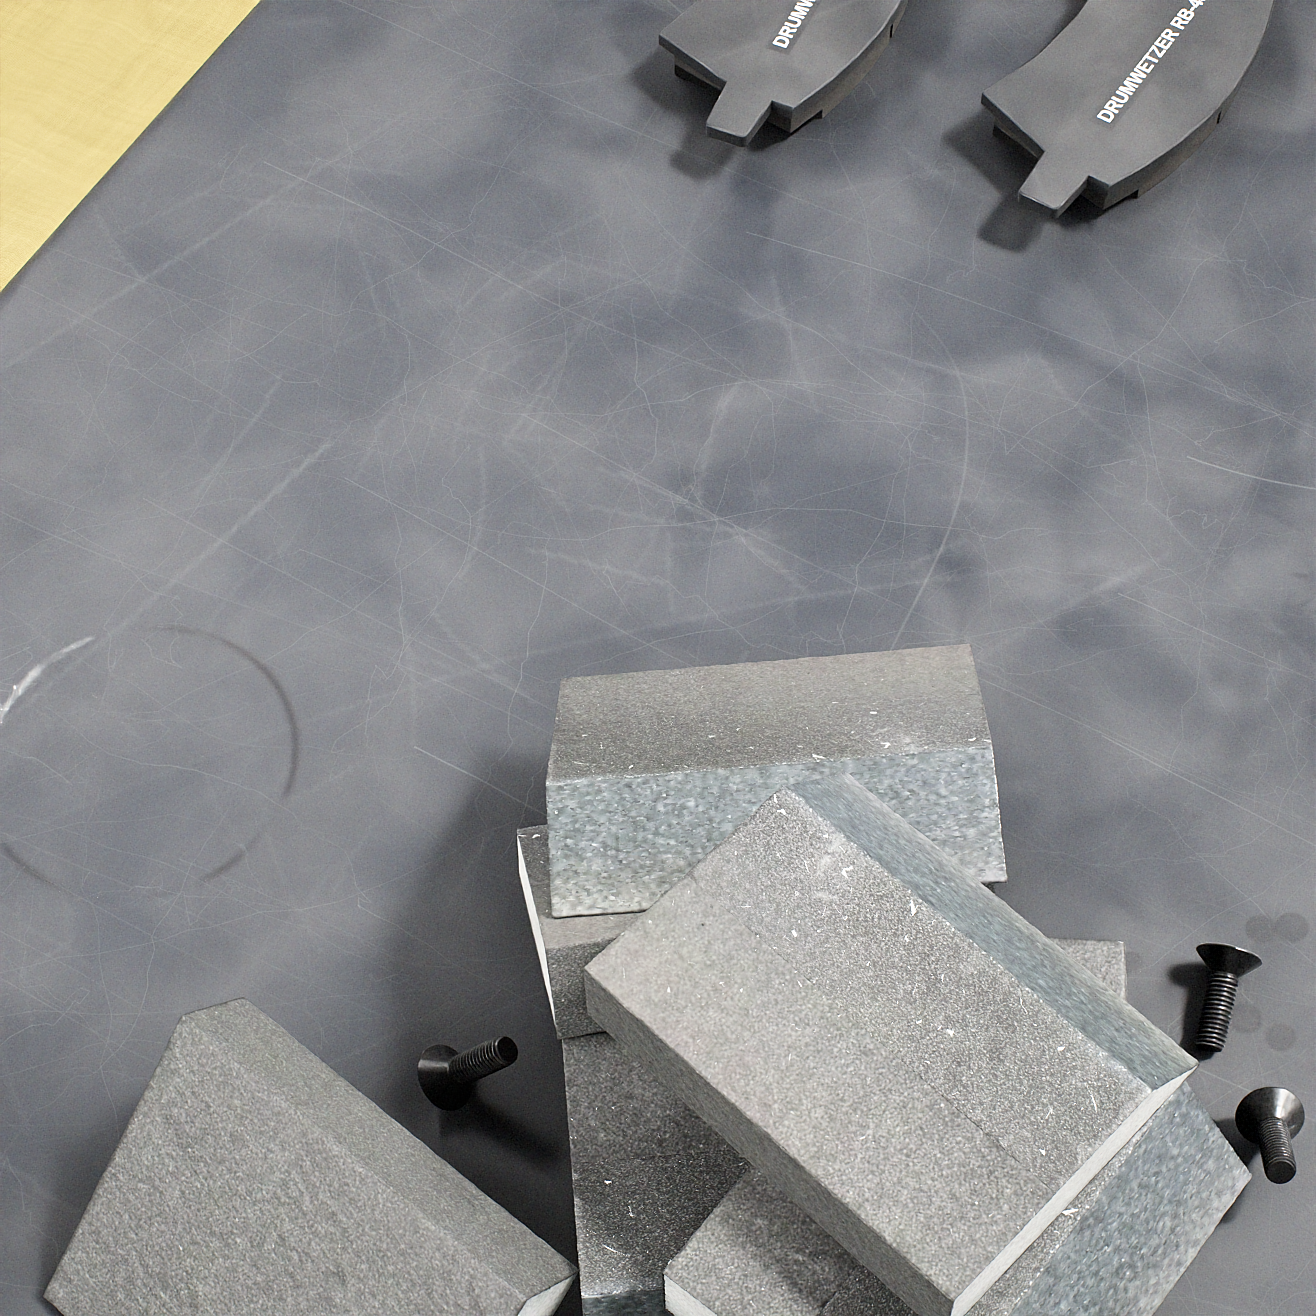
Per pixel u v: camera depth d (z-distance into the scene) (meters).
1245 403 0.769
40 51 1.159
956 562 0.740
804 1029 0.554
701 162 0.824
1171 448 0.760
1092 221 0.808
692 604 0.733
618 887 0.610
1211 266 0.798
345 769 0.706
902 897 0.570
